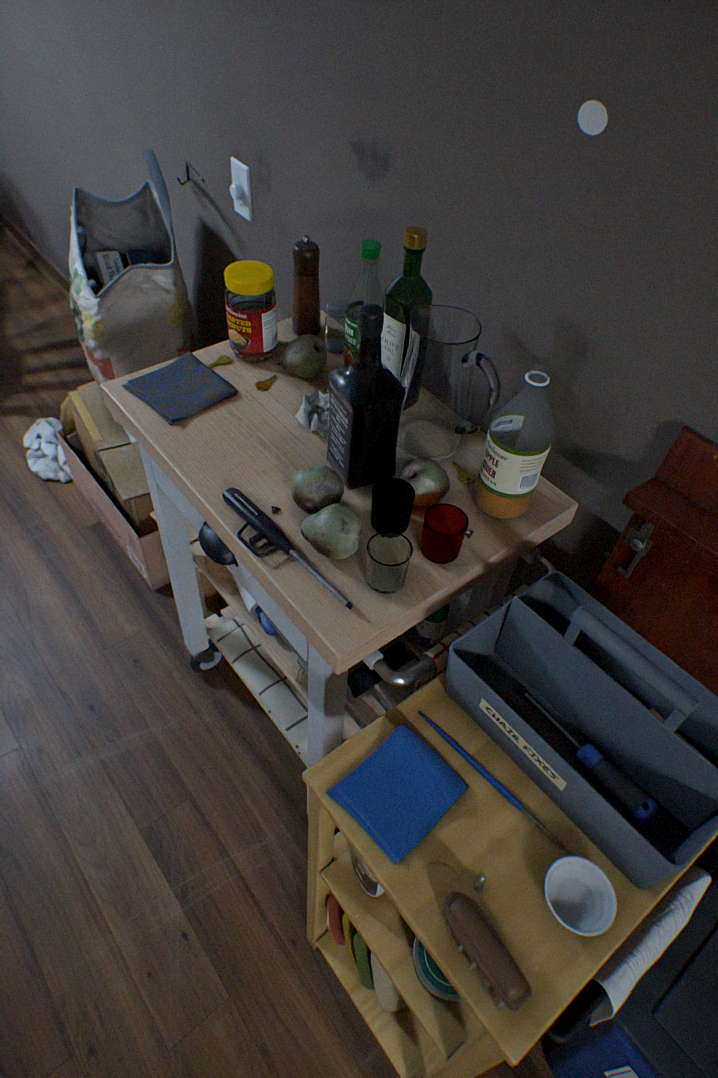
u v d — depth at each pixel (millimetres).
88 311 1634
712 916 1023
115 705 1745
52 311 2903
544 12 848
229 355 1261
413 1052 1259
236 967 1392
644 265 882
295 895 1482
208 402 1156
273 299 1224
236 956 1404
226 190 1602
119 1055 1295
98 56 1815
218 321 1942
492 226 1043
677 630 1040
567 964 721
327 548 919
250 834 1558
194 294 1990
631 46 787
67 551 2064
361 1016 1351
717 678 1018
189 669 1824
